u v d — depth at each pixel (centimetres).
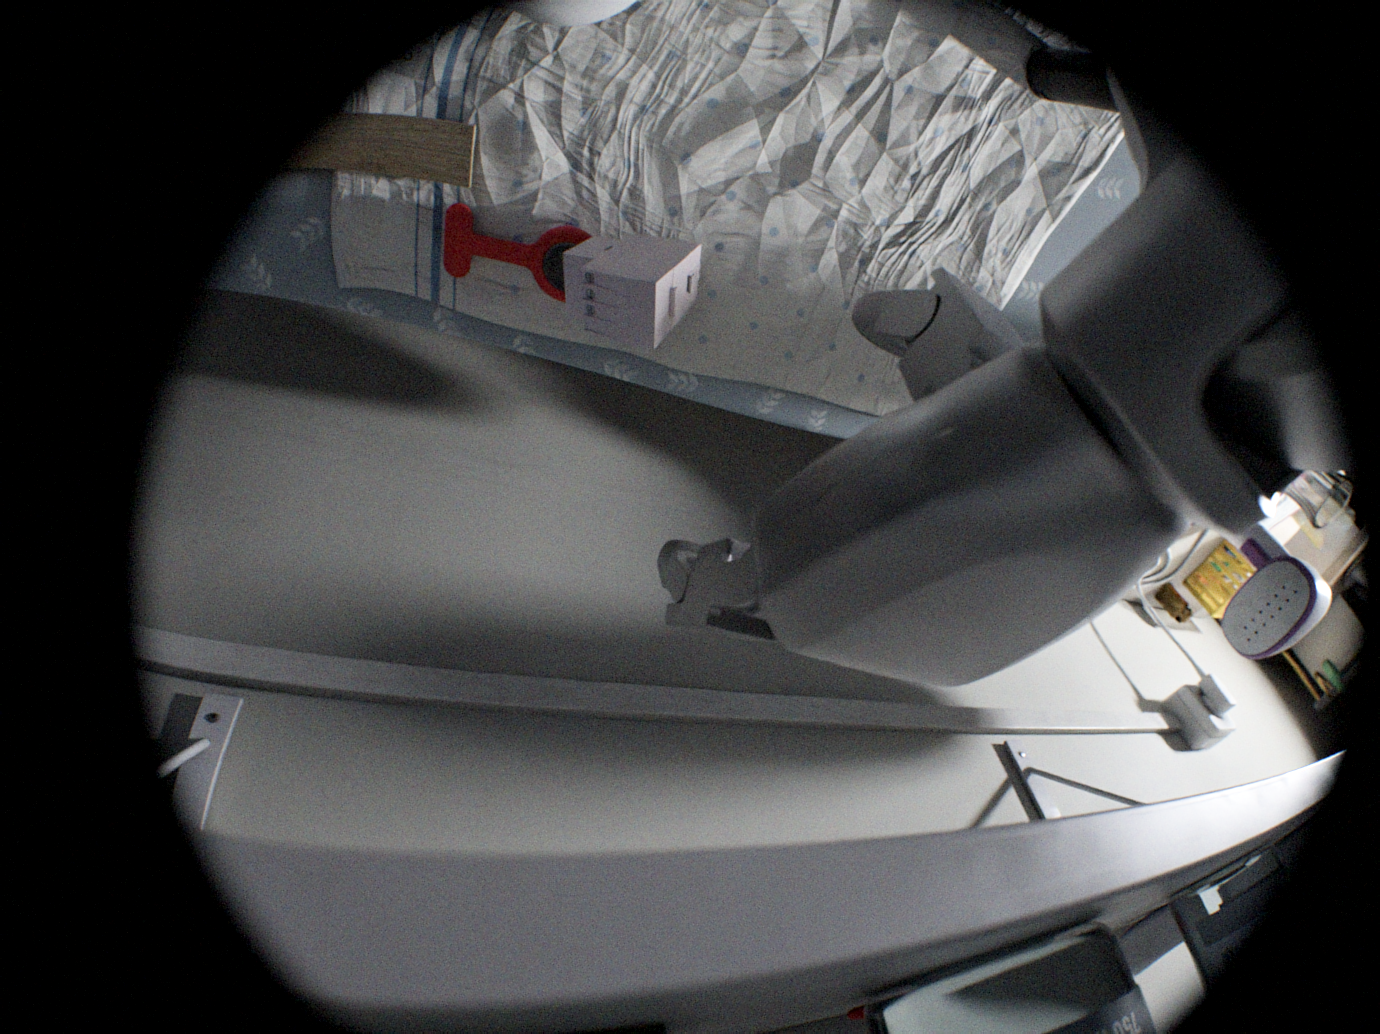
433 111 26.5
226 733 24.0
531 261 32.6
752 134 30.6
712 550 16.6
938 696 50.0
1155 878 10.5
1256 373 6.6
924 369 14.0
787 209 34.4
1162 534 9.7
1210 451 7.2
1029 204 36.4
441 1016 5.2
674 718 36.3
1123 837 11.0
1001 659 13.7
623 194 32.1
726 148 31.0
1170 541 10.1
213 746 23.2
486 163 29.2
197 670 24.8
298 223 28.6
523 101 27.2
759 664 43.9
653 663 39.7
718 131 30.3
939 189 35.0
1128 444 8.0
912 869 8.6
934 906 8.2
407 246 31.3
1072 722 53.6
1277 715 83.6
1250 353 6.5
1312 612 43.3
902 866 8.5
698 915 6.8
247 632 28.7
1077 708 58.1
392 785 26.9
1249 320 6.2
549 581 41.3
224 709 24.7
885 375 44.8
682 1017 8.9
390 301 33.5
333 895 5.3
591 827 29.8
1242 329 6.3
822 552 10.9
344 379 48.3
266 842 5.3
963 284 14.4
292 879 5.2
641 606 43.3
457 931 5.6
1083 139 33.3
